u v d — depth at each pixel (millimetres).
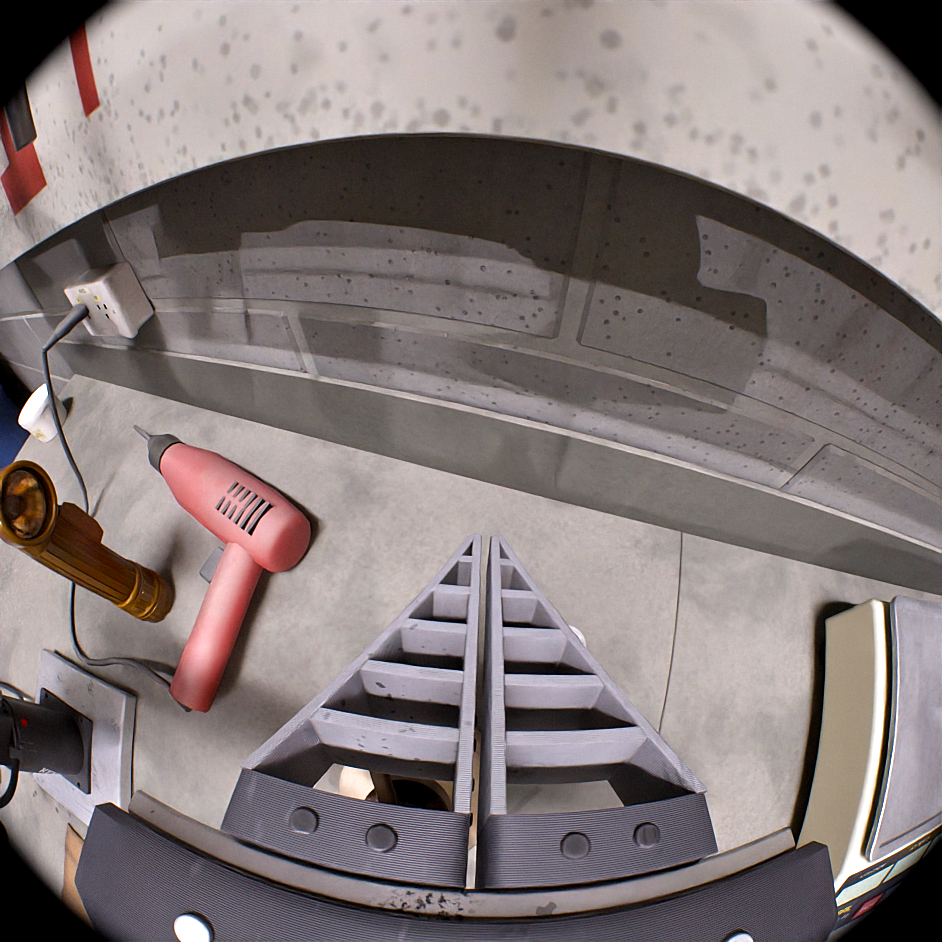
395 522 328
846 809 114
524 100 74
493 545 112
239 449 369
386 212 174
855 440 183
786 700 230
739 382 194
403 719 76
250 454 365
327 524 326
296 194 171
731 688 244
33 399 349
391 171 153
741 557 308
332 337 266
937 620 156
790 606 278
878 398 151
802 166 58
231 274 231
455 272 197
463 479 352
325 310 249
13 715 107
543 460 299
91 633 245
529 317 209
